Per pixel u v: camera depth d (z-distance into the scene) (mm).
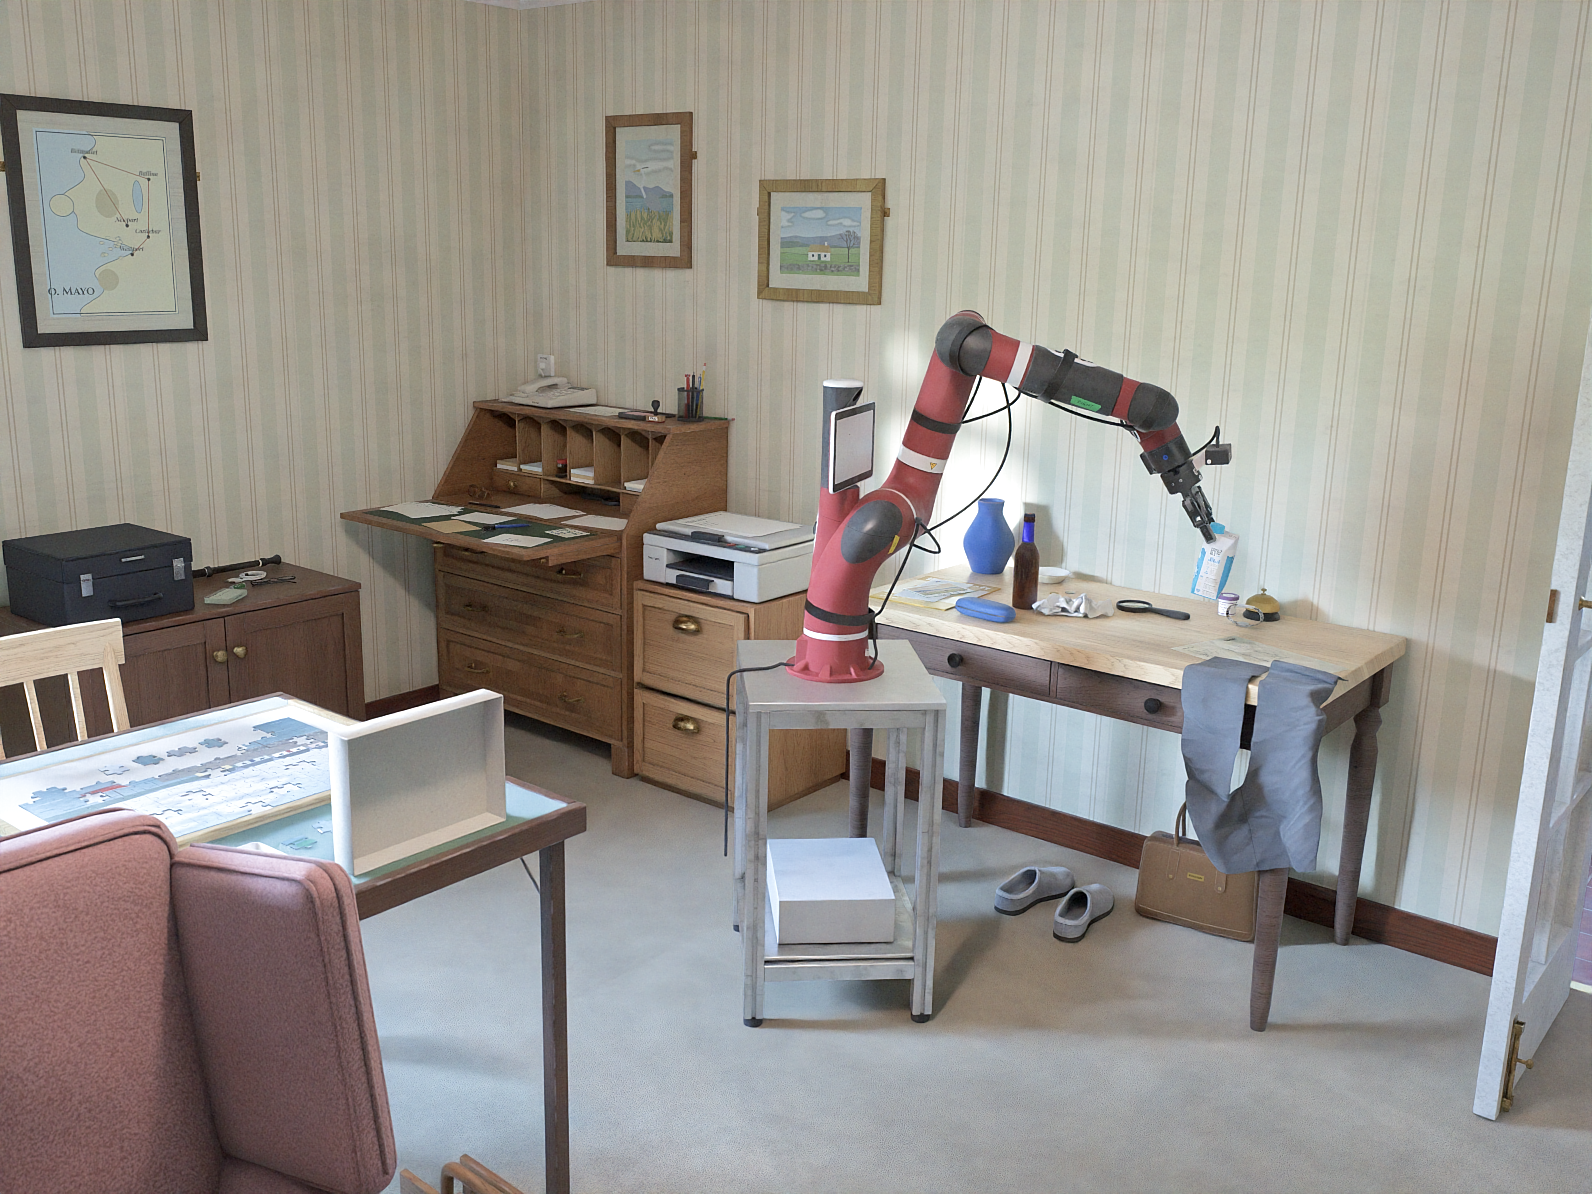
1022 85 3652
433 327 4688
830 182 4050
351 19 4282
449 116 4603
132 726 3659
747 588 3951
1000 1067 2873
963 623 3290
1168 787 3723
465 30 4597
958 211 3830
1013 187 3716
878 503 2938
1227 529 3506
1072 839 3914
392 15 4386
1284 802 2863
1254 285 3365
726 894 3608
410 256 4576
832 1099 2753
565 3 4601
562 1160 2395
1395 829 3369
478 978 3173
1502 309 3042
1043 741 3939
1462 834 3275
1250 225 3348
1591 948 3424
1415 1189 2525
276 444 4320
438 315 4695
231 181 4077
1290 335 3332
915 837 3980
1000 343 2812
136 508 4018
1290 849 2848
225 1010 1513
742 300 4351
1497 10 2955
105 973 1472
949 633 3309
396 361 4599
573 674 4424
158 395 4014
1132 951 3360
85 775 2321
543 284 4892
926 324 3952
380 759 2051
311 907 1421
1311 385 3320
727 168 4303
